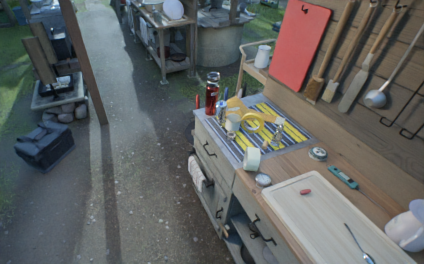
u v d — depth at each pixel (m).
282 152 1.089
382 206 0.862
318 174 0.960
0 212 1.915
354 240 0.758
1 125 2.816
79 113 2.730
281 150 1.099
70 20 1.914
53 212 1.886
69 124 2.751
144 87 3.292
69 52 3.059
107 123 2.707
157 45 3.628
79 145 2.467
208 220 1.755
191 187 1.985
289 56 1.147
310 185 0.923
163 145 2.389
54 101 2.533
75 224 1.795
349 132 0.980
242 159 1.067
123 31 5.189
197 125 1.383
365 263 0.706
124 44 4.589
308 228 0.796
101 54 4.282
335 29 0.919
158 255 1.589
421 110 0.727
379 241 0.751
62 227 1.782
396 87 0.774
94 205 1.911
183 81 3.352
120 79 3.512
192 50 3.156
